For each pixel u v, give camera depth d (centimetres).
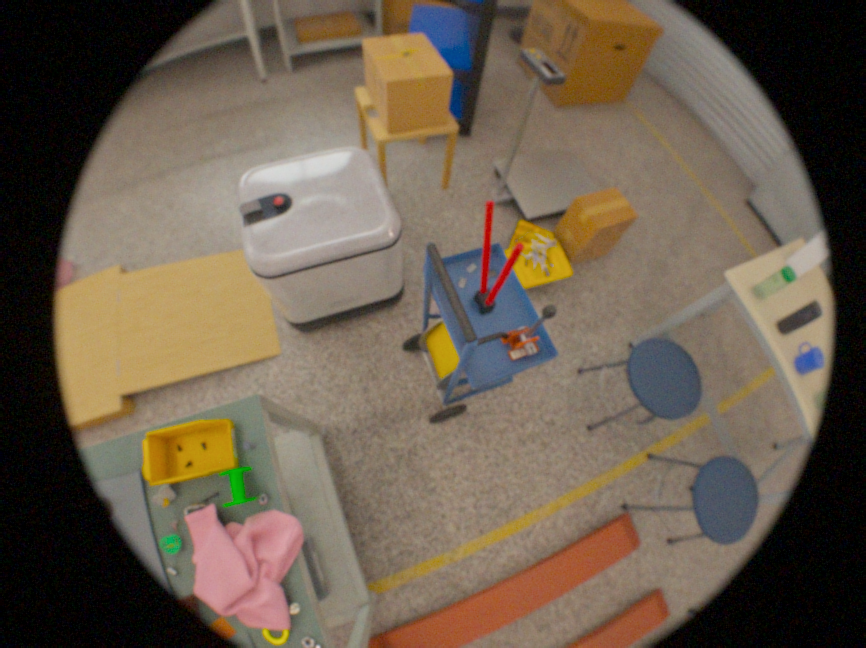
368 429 149.9
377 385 158.4
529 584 123.2
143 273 158.4
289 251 115.3
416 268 187.3
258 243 115.2
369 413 152.8
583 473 151.5
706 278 209.2
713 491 109.8
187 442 73.0
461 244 197.4
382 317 172.9
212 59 256.4
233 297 165.5
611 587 131.6
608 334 183.3
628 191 233.9
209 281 165.9
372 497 138.6
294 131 223.1
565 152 228.0
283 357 158.8
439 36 205.0
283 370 156.3
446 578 128.5
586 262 202.1
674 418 121.5
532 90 145.9
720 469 113.5
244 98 234.6
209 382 149.7
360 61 267.2
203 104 228.9
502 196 208.7
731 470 113.6
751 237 233.4
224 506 65.5
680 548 140.2
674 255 213.7
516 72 284.1
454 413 140.5
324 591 105.9
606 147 252.5
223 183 198.4
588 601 128.6
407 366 163.7
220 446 73.7
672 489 151.7
